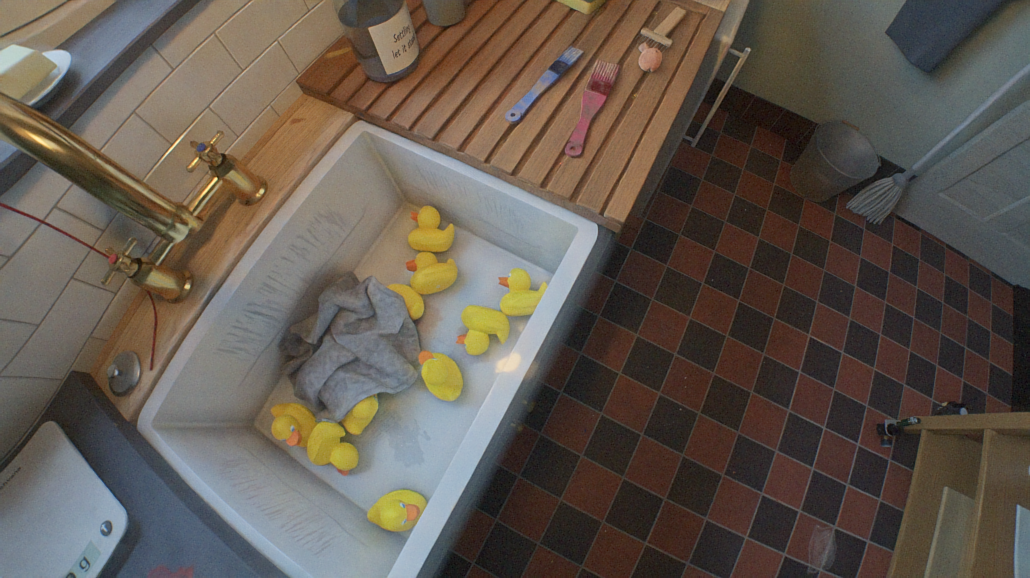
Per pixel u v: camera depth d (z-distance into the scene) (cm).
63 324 37.7
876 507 110.5
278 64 54.1
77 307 39.0
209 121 48.1
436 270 68.0
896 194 134.9
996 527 76.7
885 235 149.1
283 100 58.3
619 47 61.2
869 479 114.1
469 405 65.5
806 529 109.2
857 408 123.2
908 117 126.3
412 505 53.3
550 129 54.5
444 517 39.6
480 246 76.6
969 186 121.2
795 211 152.4
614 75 57.6
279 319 59.9
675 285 140.1
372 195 69.0
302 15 53.3
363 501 59.4
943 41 88.1
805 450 118.6
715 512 112.2
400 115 55.5
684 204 152.8
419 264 70.7
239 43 46.5
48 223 31.2
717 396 125.5
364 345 60.9
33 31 31.7
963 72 101.0
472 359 68.5
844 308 136.9
